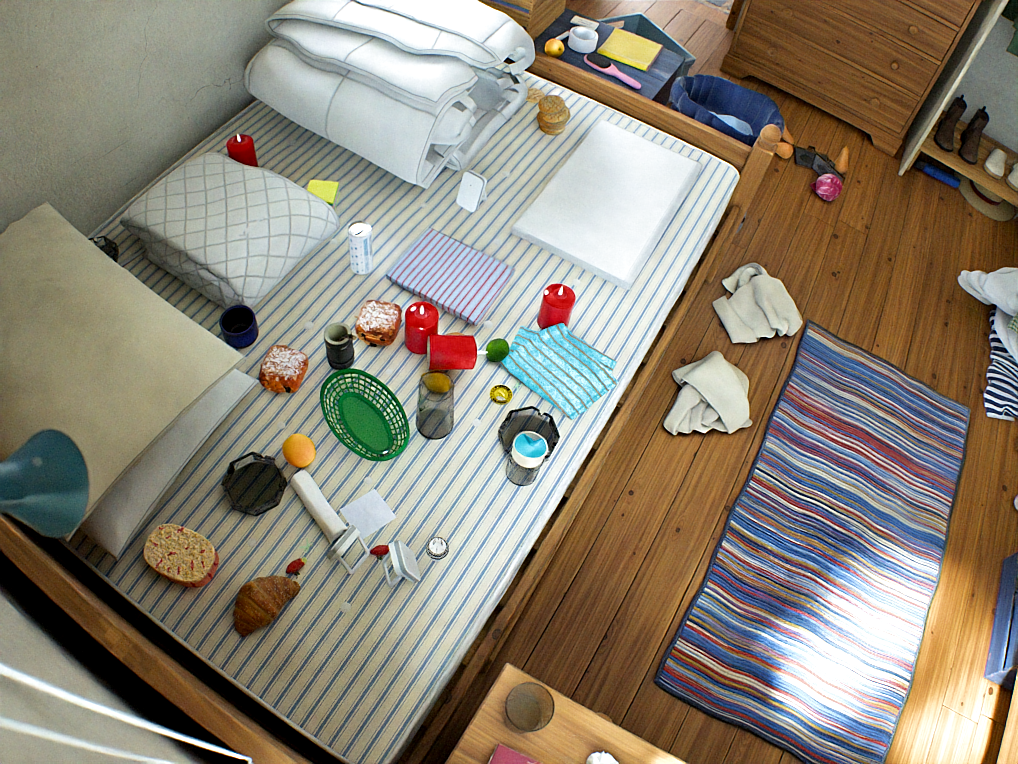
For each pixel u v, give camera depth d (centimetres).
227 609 126.7
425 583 134.1
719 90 233.0
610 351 167.4
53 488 47.4
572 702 114.2
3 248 130.4
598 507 201.3
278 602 125.4
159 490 130.6
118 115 170.3
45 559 79.1
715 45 342.0
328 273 171.3
